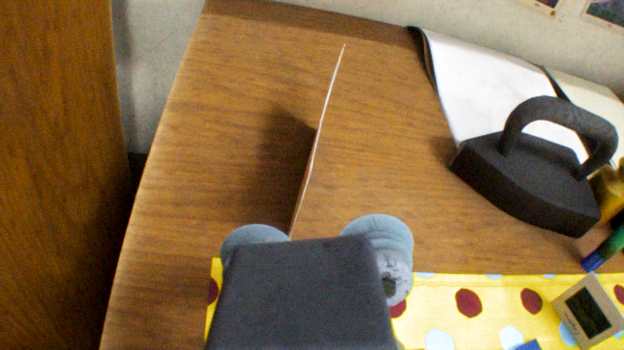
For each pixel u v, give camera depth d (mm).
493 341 261
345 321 63
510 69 516
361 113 404
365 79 449
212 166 315
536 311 286
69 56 282
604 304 247
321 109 394
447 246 313
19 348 230
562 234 354
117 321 218
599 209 354
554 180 345
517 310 284
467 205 350
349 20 546
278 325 64
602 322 249
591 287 257
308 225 298
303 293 71
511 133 328
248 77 403
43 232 274
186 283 246
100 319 435
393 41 532
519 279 304
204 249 265
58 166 293
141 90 650
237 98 377
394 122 406
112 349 206
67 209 321
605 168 355
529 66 552
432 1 549
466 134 420
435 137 406
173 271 249
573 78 582
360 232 156
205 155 321
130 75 625
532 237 341
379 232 151
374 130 390
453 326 265
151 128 716
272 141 349
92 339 403
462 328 265
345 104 408
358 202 324
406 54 515
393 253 141
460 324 267
